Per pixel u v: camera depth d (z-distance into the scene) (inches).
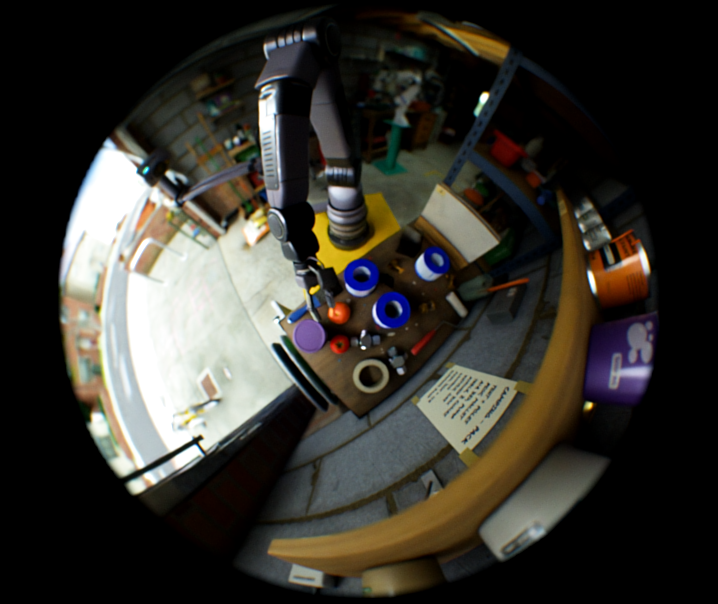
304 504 5.32
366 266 17.42
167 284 54.90
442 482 3.80
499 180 10.14
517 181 9.08
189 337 49.33
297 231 7.69
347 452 11.18
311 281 10.19
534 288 9.75
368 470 7.56
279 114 2.75
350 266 17.37
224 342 50.40
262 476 9.01
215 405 43.09
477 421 5.97
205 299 54.08
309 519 3.61
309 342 15.63
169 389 40.33
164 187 4.89
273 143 3.76
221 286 55.75
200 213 41.75
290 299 55.44
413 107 45.56
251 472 8.48
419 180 73.22
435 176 75.68
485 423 5.40
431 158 82.22
